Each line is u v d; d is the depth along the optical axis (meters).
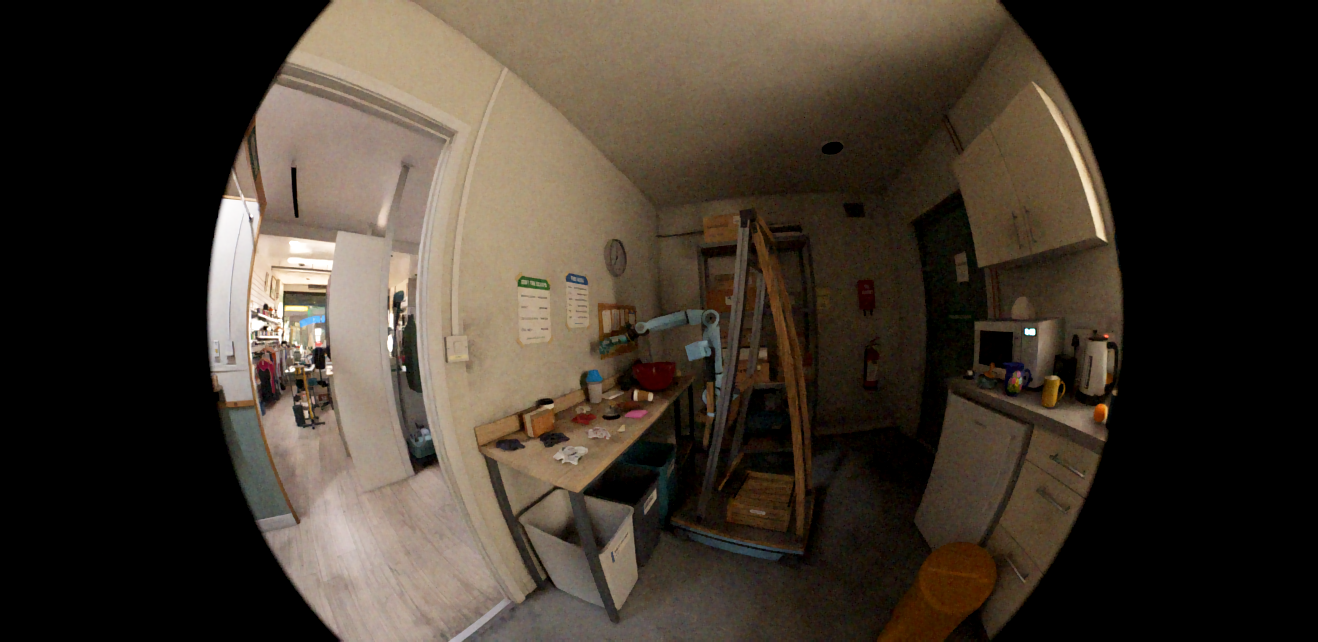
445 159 0.619
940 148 0.898
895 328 2.027
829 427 2.233
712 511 1.233
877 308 2.101
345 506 0.505
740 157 1.809
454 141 0.619
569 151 1.326
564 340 1.301
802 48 0.702
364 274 1.129
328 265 2.276
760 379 2.115
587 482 0.624
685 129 1.479
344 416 0.831
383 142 0.932
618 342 1.465
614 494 1.307
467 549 0.818
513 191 0.958
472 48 0.516
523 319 1.035
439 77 0.448
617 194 1.934
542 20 0.531
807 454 1.238
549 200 1.196
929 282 1.556
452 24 0.344
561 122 1.222
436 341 0.627
